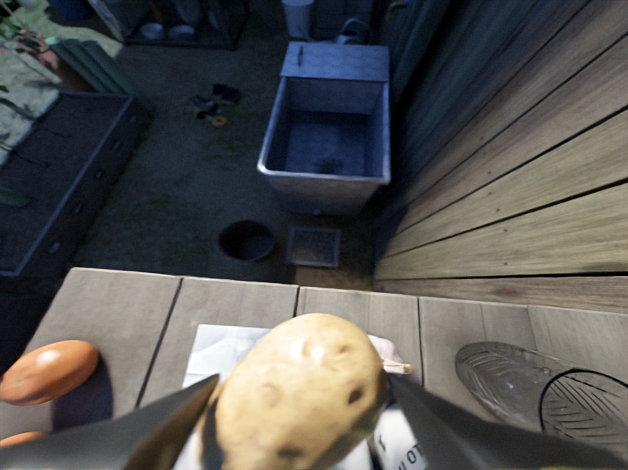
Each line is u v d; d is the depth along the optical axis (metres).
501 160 0.389
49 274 1.044
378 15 1.999
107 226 1.222
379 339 0.212
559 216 0.285
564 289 0.268
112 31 1.756
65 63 1.275
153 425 0.060
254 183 1.334
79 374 0.194
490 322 0.238
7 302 0.910
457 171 0.512
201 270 1.128
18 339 0.961
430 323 0.238
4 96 1.613
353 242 1.189
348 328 0.104
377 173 0.771
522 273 0.325
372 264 1.137
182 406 0.070
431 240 0.588
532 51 0.356
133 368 0.221
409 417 0.080
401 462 0.153
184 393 0.079
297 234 1.181
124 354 0.226
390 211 0.953
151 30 1.906
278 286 0.252
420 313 0.244
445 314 0.241
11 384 0.174
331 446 0.073
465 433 0.057
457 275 0.468
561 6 0.318
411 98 0.879
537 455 0.050
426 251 0.609
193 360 0.223
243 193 1.307
